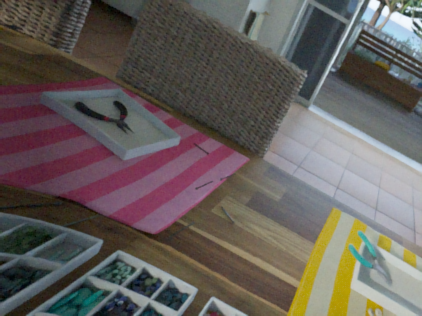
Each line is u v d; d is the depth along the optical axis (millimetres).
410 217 2430
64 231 447
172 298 438
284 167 2187
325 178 2319
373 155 3109
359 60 5313
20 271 416
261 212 668
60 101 671
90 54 2256
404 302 637
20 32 863
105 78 807
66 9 848
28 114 620
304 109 3274
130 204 537
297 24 3116
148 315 410
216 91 858
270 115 839
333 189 2245
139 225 511
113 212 512
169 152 689
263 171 793
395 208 2437
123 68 854
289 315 502
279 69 826
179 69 858
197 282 479
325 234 702
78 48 2257
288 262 591
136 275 438
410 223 2355
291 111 3069
